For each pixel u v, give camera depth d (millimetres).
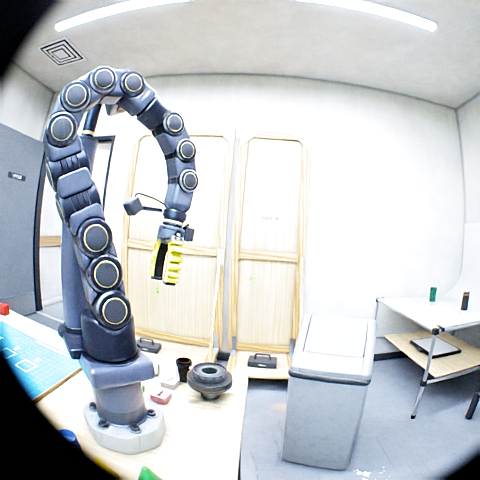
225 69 2420
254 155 2383
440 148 2570
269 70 2434
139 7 1398
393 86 2466
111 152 2368
